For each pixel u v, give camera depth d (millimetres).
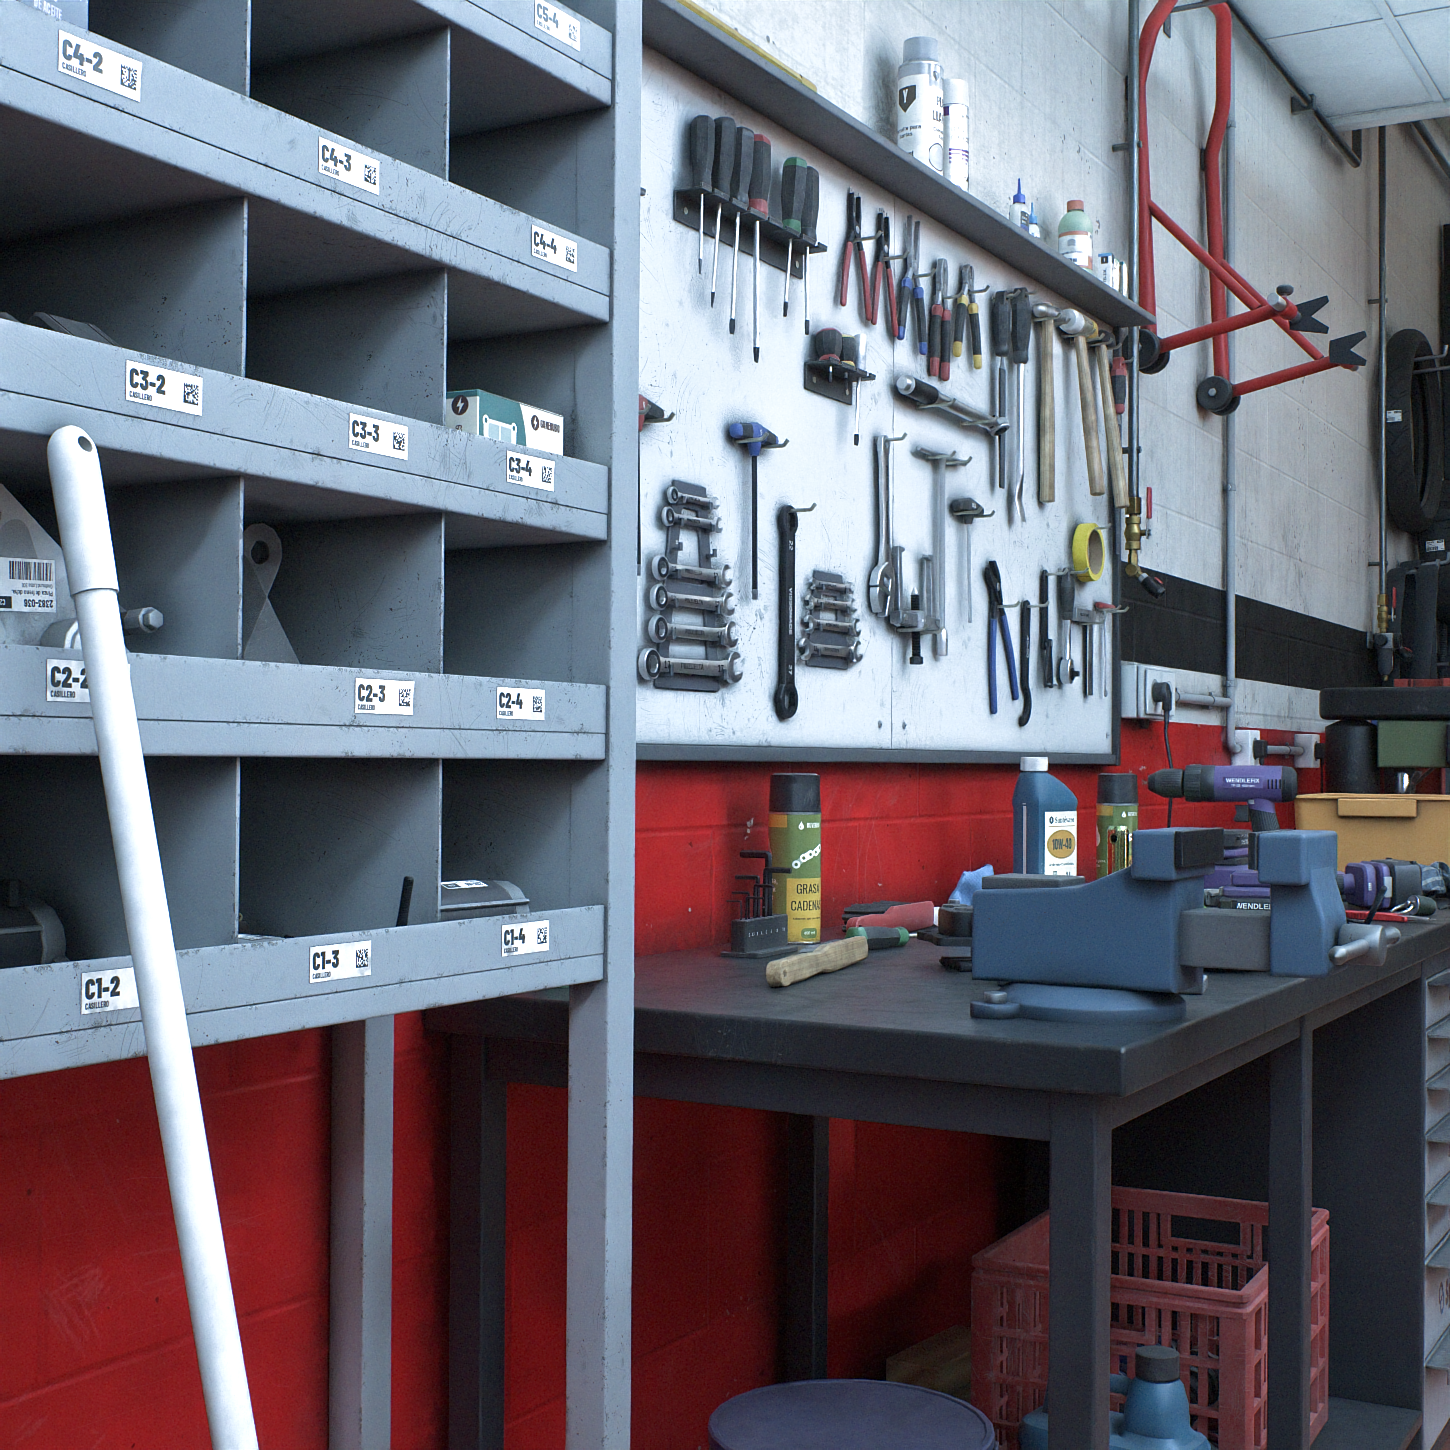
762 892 2238
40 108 1095
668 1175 2243
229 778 1243
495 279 1467
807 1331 2434
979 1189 3050
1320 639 5056
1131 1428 2042
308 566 1488
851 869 2659
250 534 1393
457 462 1426
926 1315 2873
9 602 1194
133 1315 1540
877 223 2685
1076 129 3451
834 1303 2611
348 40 1460
